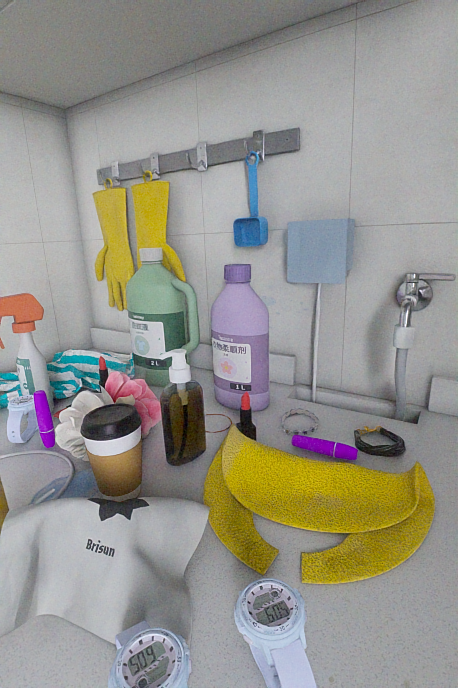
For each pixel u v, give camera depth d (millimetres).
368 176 574
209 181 730
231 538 359
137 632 230
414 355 606
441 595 294
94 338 1036
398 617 279
